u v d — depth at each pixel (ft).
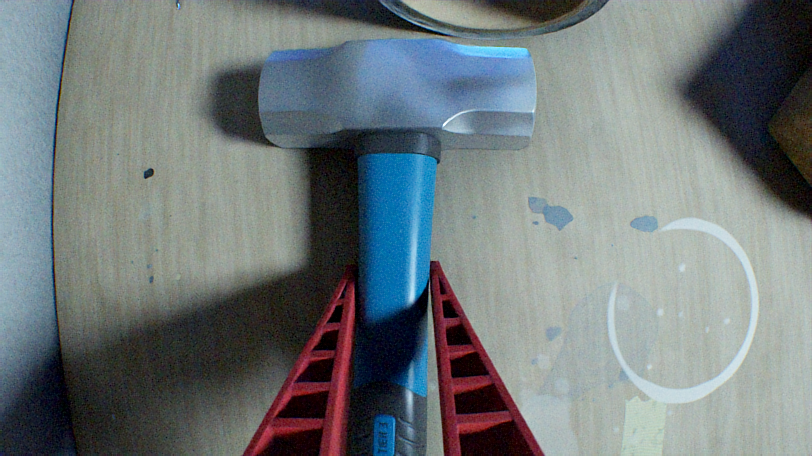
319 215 0.645
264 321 0.640
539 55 0.634
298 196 0.651
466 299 0.614
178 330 0.653
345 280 0.562
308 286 0.638
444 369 0.414
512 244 0.614
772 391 0.547
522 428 0.343
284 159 0.659
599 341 0.589
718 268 0.577
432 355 0.611
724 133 0.593
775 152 0.580
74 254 0.686
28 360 0.625
